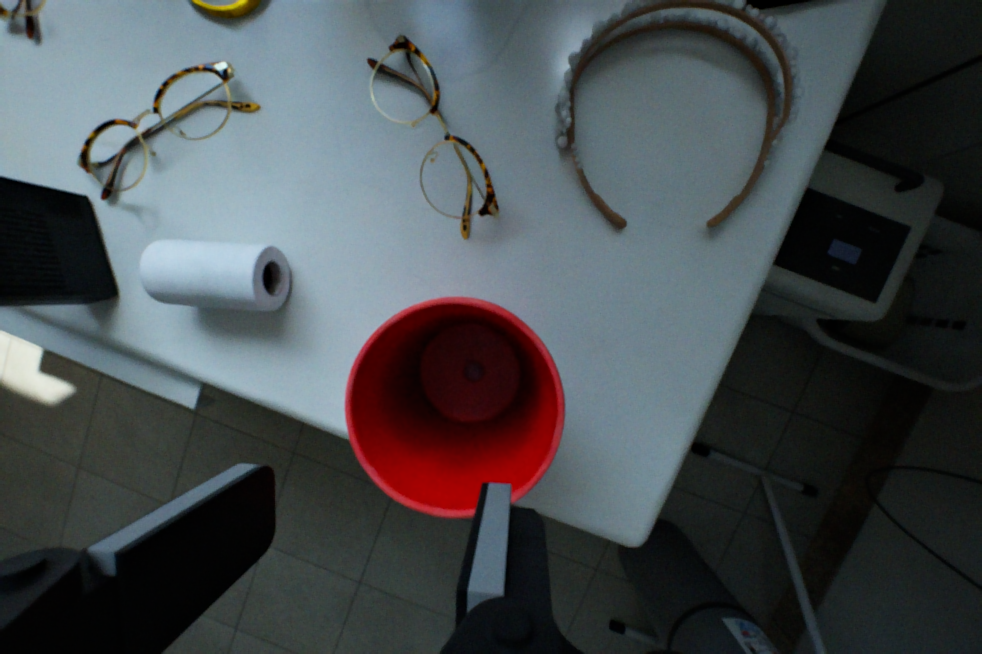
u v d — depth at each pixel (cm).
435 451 23.5
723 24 24.4
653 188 26.3
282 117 27.2
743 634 74.8
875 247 56.6
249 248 24.7
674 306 26.9
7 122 28.4
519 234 27.1
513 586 6.1
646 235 26.6
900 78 60.7
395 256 27.7
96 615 5.7
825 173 56.2
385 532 120.6
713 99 25.6
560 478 28.5
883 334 98.7
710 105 25.6
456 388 27.4
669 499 114.8
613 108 26.0
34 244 25.9
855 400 109.4
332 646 125.3
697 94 25.6
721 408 111.6
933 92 60.8
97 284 27.5
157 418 121.5
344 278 28.0
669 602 87.8
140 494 124.2
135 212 28.4
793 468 112.0
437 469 22.0
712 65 25.4
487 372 27.2
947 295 95.5
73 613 5.4
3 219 22.8
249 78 27.1
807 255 57.2
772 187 25.9
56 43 27.6
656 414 27.7
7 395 123.8
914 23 51.8
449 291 27.7
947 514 86.2
